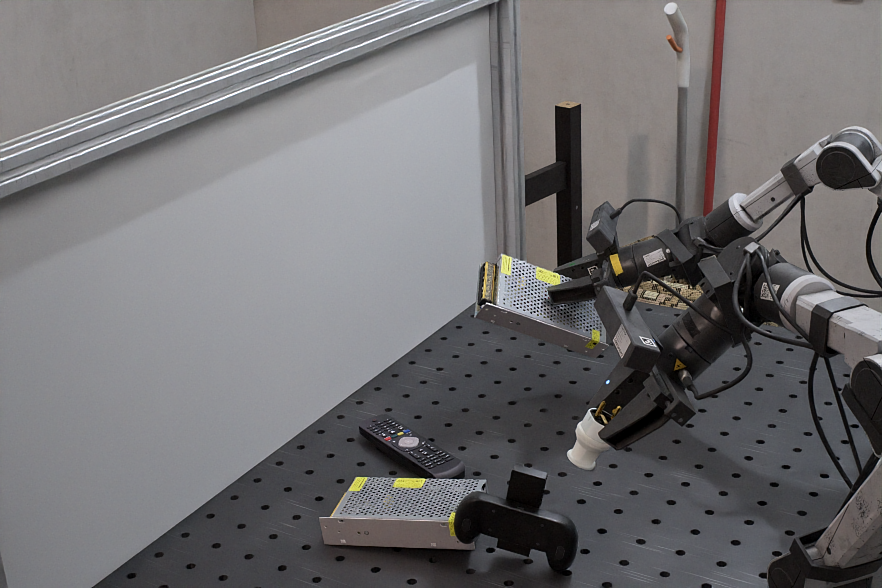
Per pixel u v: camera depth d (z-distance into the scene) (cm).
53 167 138.4
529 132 352.0
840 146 167.2
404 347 215.1
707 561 158.8
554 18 336.1
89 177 148.6
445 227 220.1
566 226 296.0
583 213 352.9
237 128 169.5
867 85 302.7
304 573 160.8
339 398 200.9
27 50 310.4
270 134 175.6
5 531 146.4
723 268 130.0
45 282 145.5
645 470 178.8
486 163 228.7
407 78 202.4
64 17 318.9
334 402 199.8
